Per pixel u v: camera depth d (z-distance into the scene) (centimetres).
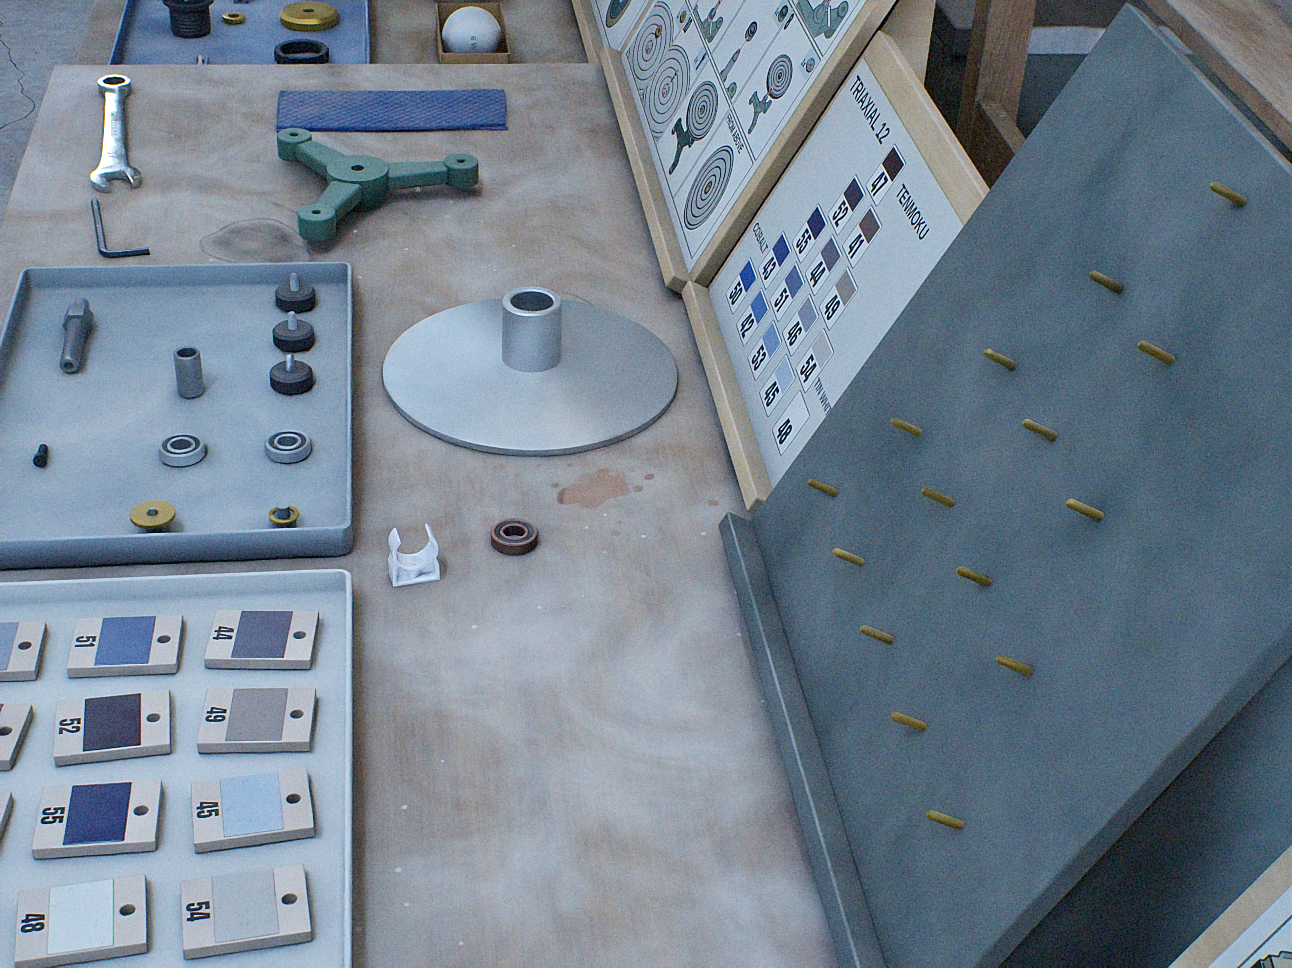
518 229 143.3
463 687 98.6
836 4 129.0
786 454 112.4
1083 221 89.8
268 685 97.5
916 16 127.6
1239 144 81.1
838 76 126.0
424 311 131.9
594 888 87.2
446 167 145.5
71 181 146.4
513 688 98.7
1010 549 85.1
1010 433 88.6
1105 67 93.2
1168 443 77.8
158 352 125.0
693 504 113.6
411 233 141.8
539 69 170.2
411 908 85.6
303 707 95.0
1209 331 78.2
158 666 97.4
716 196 135.7
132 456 114.6
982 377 92.7
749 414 119.1
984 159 173.6
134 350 125.0
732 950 84.4
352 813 90.5
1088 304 86.8
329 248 139.2
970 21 180.1
